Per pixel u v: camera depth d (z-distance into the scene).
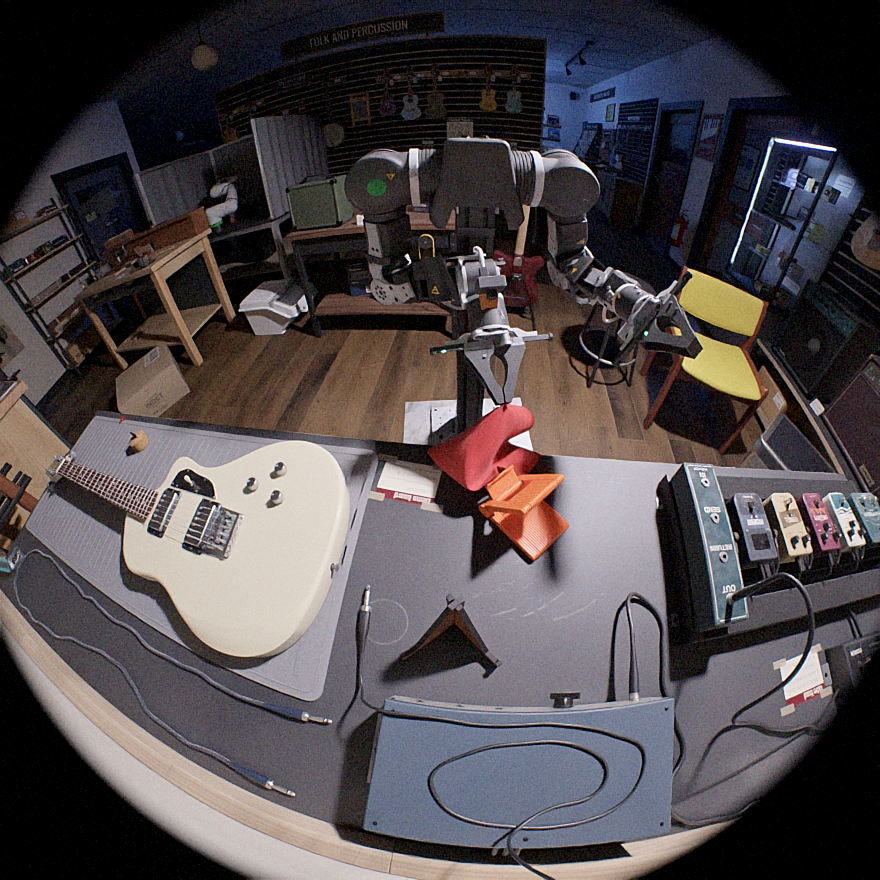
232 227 2.220
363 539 0.462
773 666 0.264
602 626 0.365
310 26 1.759
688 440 1.541
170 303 1.681
